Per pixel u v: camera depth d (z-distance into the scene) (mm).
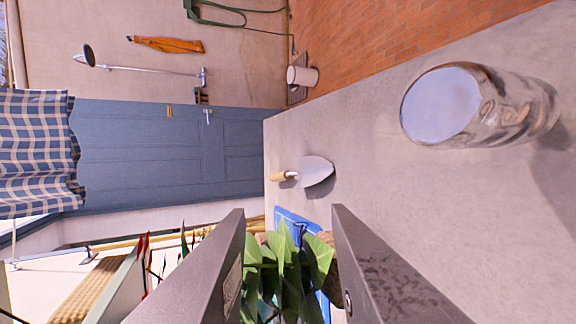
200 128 1808
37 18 1775
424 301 51
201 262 67
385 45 1271
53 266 803
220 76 2369
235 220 89
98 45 1942
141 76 2088
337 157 330
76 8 1863
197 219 1939
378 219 257
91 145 1536
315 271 202
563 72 121
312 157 391
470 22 869
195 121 1783
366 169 272
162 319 50
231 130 1903
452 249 180
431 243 197
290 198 524
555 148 125
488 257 157
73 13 1858
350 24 1555
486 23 821
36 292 661
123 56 2019
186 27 2199
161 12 2105
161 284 60
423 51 1057
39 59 1802
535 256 134
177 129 1736
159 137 1692
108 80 1992
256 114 1976
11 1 1690
